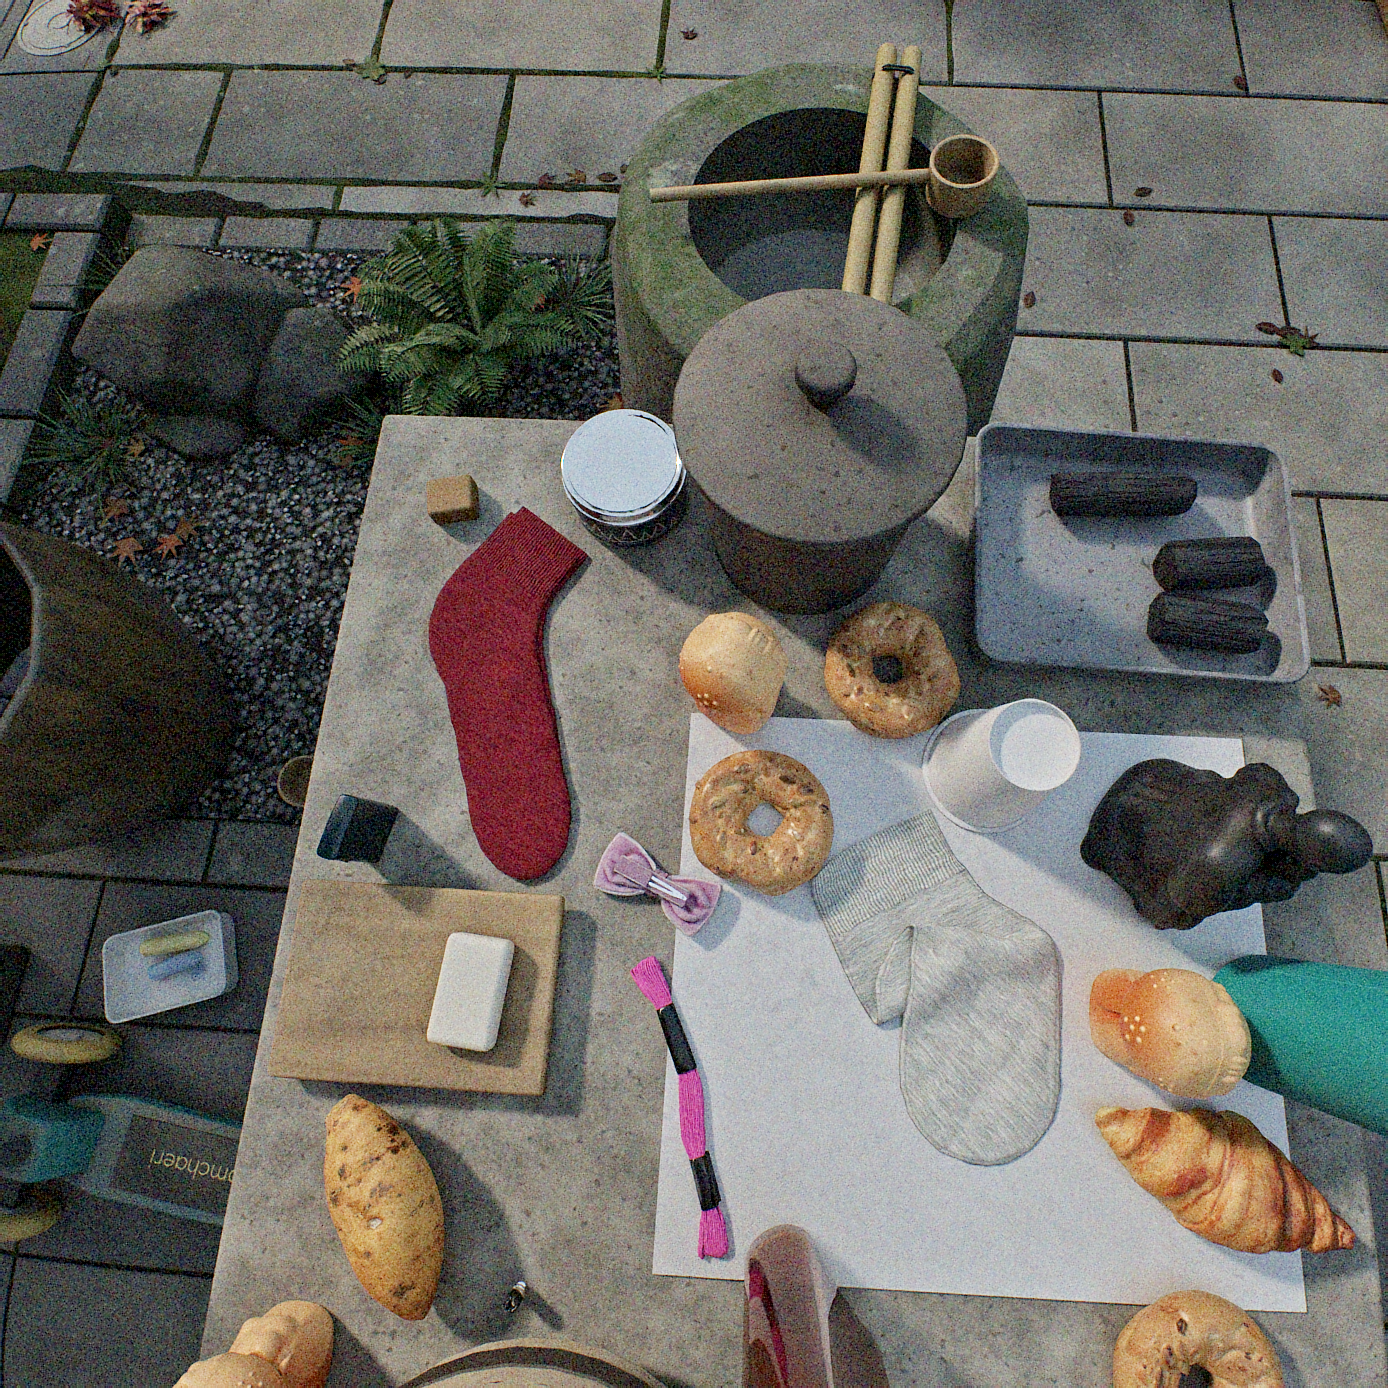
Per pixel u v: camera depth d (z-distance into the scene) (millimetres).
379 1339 412
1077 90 1550
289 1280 420
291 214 1475
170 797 1063
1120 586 522
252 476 1327
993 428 522
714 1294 417
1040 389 1355
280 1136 440
